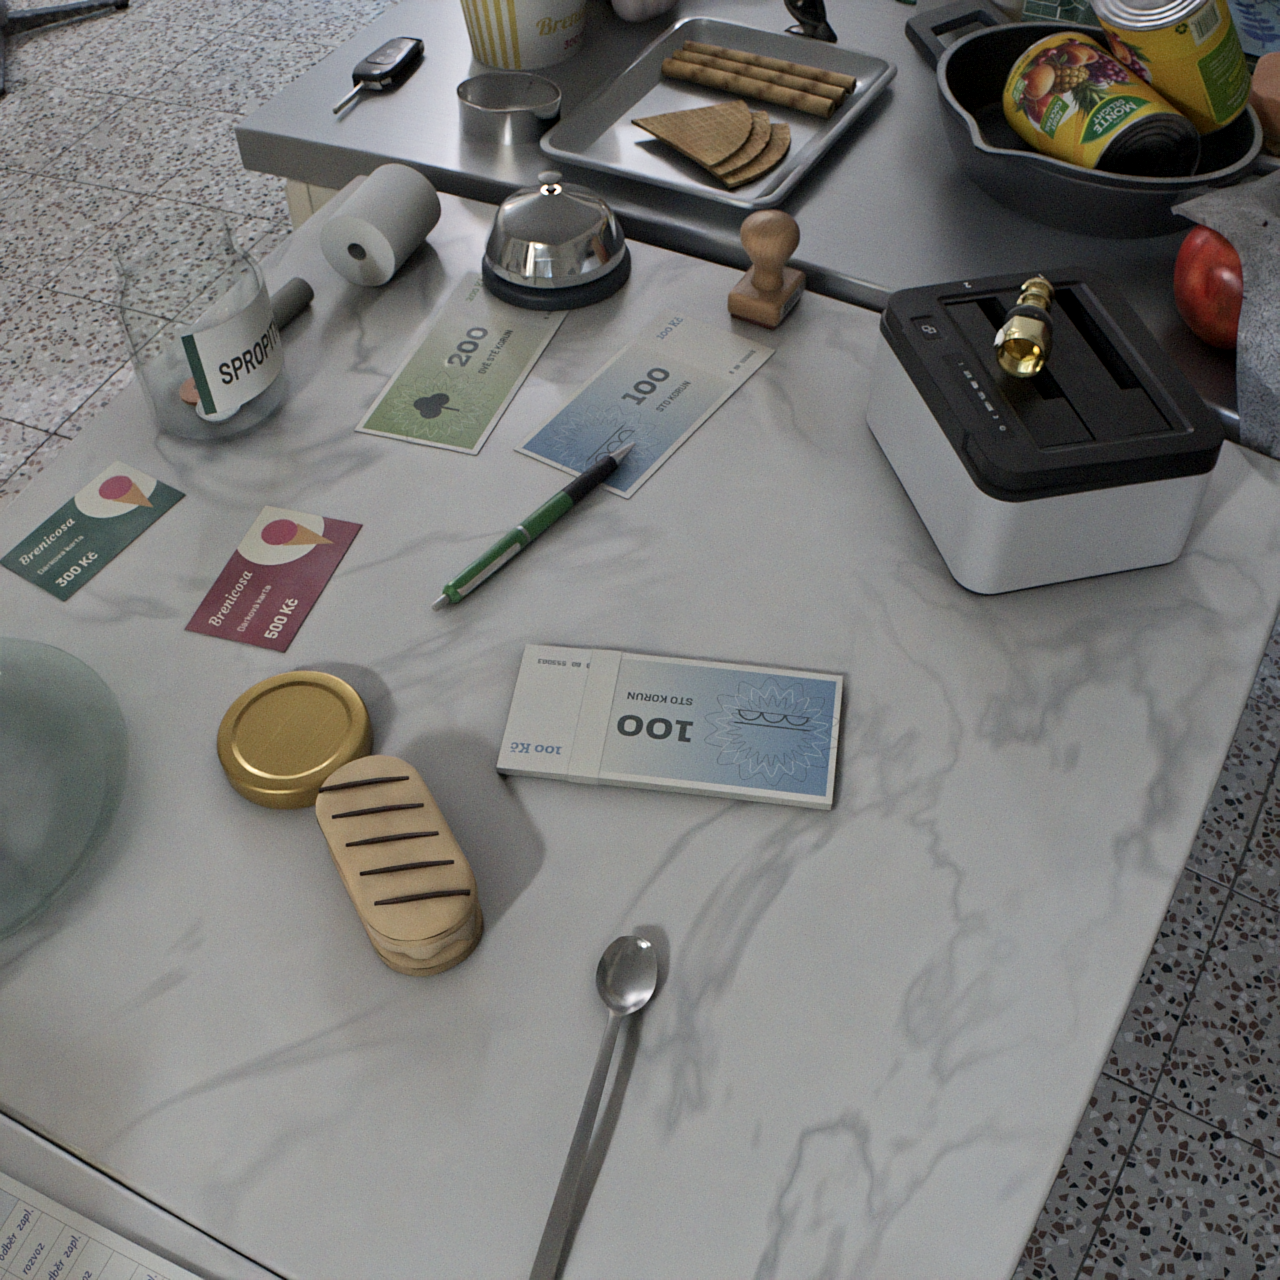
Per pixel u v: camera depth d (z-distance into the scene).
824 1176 0.515
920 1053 0.533
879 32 0.851
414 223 0.719
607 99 0.801
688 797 0.585
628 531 0.649
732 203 0.741
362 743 0.589
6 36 2.597
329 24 2.519
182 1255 0.514
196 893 0.577
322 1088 0.538
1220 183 0.691
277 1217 0.518
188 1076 0.543
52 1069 0.547
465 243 0.753
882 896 0.562
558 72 0.836
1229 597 0.621
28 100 2.476
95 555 0.661
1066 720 0.594
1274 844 1.605
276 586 0.644
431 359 0.708
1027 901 0.558
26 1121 0.539
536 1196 0.517
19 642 0.641
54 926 0.574
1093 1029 0.534
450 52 0.856
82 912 0.576
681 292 0.725
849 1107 0.526
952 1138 0.519
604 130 0.797
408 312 0.728
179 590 0.648
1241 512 0.644
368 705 0.613
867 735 0.594
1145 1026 1.516
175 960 0.565
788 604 0.626
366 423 0.689
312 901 0.573
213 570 0.652
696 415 0.680
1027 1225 0.504
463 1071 0.539
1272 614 0.617
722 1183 0.516
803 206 0.757
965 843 0.570
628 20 0.852
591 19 0.869
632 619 0.626
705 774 0.583
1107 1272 1.407
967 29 0.791
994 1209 0.507
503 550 0.635
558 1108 0.531
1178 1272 1.402
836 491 0.655
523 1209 0.515
